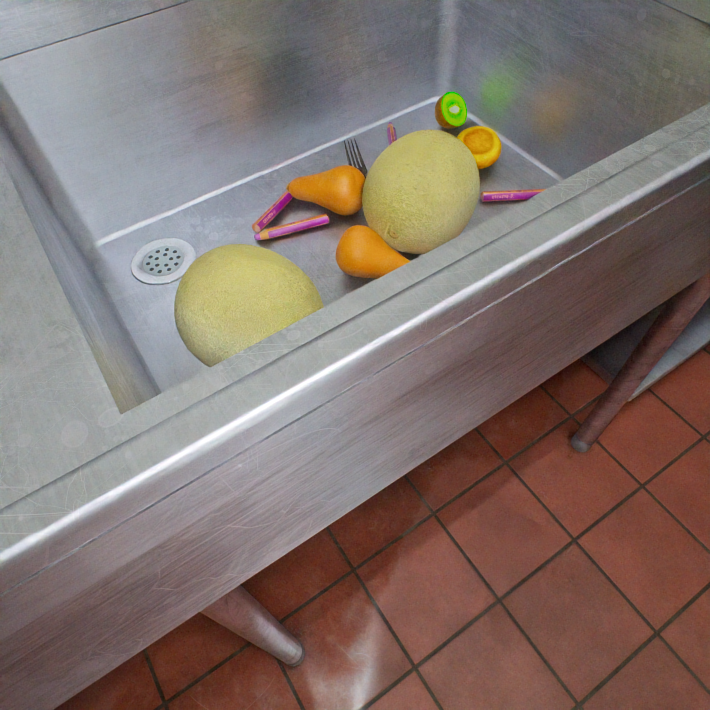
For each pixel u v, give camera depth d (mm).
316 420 283
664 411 1234
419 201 639
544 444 1199
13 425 276
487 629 998
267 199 821
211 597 398
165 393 284
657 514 1104
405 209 646
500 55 806
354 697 946
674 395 1256
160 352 667
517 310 334
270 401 252
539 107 791
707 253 516
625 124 688
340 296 707
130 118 685
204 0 639
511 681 951
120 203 758
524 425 1227
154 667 984
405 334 274
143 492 236
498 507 1124
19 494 255
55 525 223
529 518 1109
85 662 347
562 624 998
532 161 847
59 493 230
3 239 355
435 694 944
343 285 718
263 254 562
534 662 966
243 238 775
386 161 661
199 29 658
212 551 338
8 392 288
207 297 528
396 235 679
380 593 1039
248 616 565
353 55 804
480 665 966
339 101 847
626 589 1028
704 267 548
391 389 310
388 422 354
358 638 998
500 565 1060
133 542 263
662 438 1197
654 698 930
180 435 243
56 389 287
